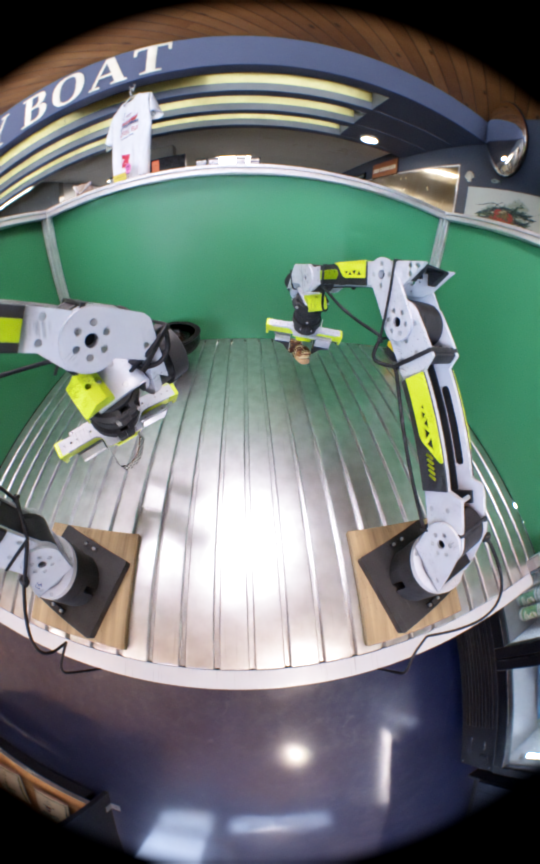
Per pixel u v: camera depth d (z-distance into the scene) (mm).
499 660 326
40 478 417
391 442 529
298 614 289
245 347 819
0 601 220
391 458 485
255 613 290
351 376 695
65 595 211
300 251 614
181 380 658
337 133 1042
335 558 346
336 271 306
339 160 1938
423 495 419
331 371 708
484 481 433
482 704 260
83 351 150
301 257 629
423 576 233
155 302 714
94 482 425
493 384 461
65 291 609
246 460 492
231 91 497
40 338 120
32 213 317
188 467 462
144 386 238
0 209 1273
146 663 226
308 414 580
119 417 207
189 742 415
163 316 756
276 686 216
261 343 817
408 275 195
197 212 509
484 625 482
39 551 176
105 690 519
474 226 349
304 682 219
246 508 420
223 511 402
